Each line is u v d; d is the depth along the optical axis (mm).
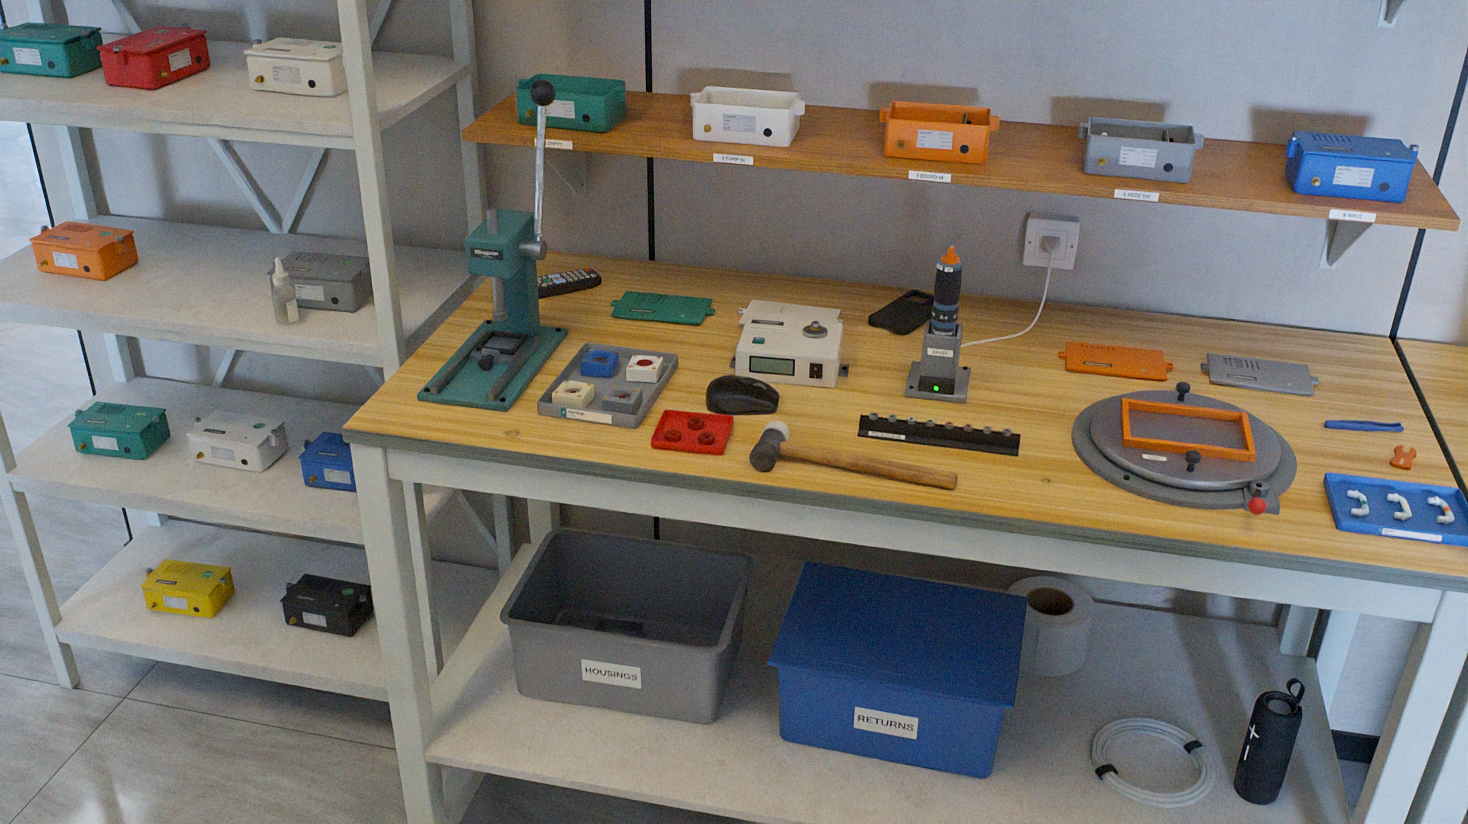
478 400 1890
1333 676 2409
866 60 2131
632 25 2189
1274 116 2032
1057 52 2059
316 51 2046
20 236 4808
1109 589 2508
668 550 2350
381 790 2464
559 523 2688
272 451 2465
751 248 2335
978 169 1914
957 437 1822
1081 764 2131
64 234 2334
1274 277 2152
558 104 2030
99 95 2050
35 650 2792
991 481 1744
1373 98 1986
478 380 1942
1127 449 1769
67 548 3117
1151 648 2388
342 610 2574
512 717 2209
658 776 2096
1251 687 2298
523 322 2047
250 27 2343
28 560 2531
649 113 2129
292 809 2419
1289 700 2005
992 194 2191
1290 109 2021
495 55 2267
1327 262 2118
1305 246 2116
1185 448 1756
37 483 2425
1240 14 1972
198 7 2347
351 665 2529
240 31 2351
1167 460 1746
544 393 1890
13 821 2376
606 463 1772
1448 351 2102
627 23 2189
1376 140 1865
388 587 1975
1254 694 2282
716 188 2295
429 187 2418
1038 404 1928
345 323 2177
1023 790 2080
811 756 2140
